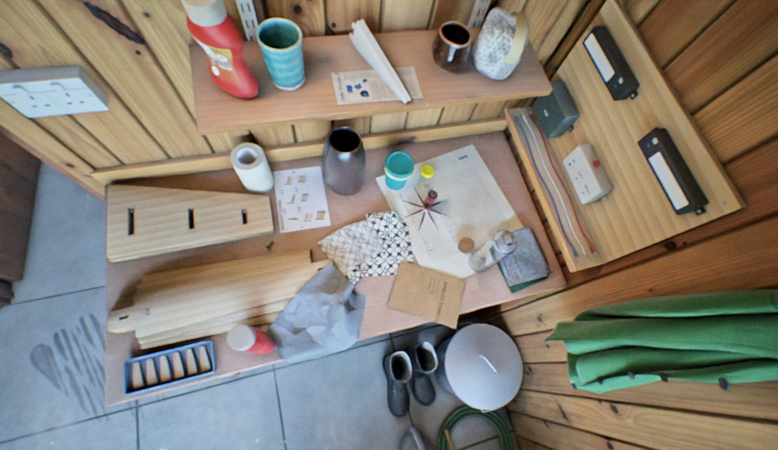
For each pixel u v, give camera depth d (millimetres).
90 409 1495
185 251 944
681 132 676
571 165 921
